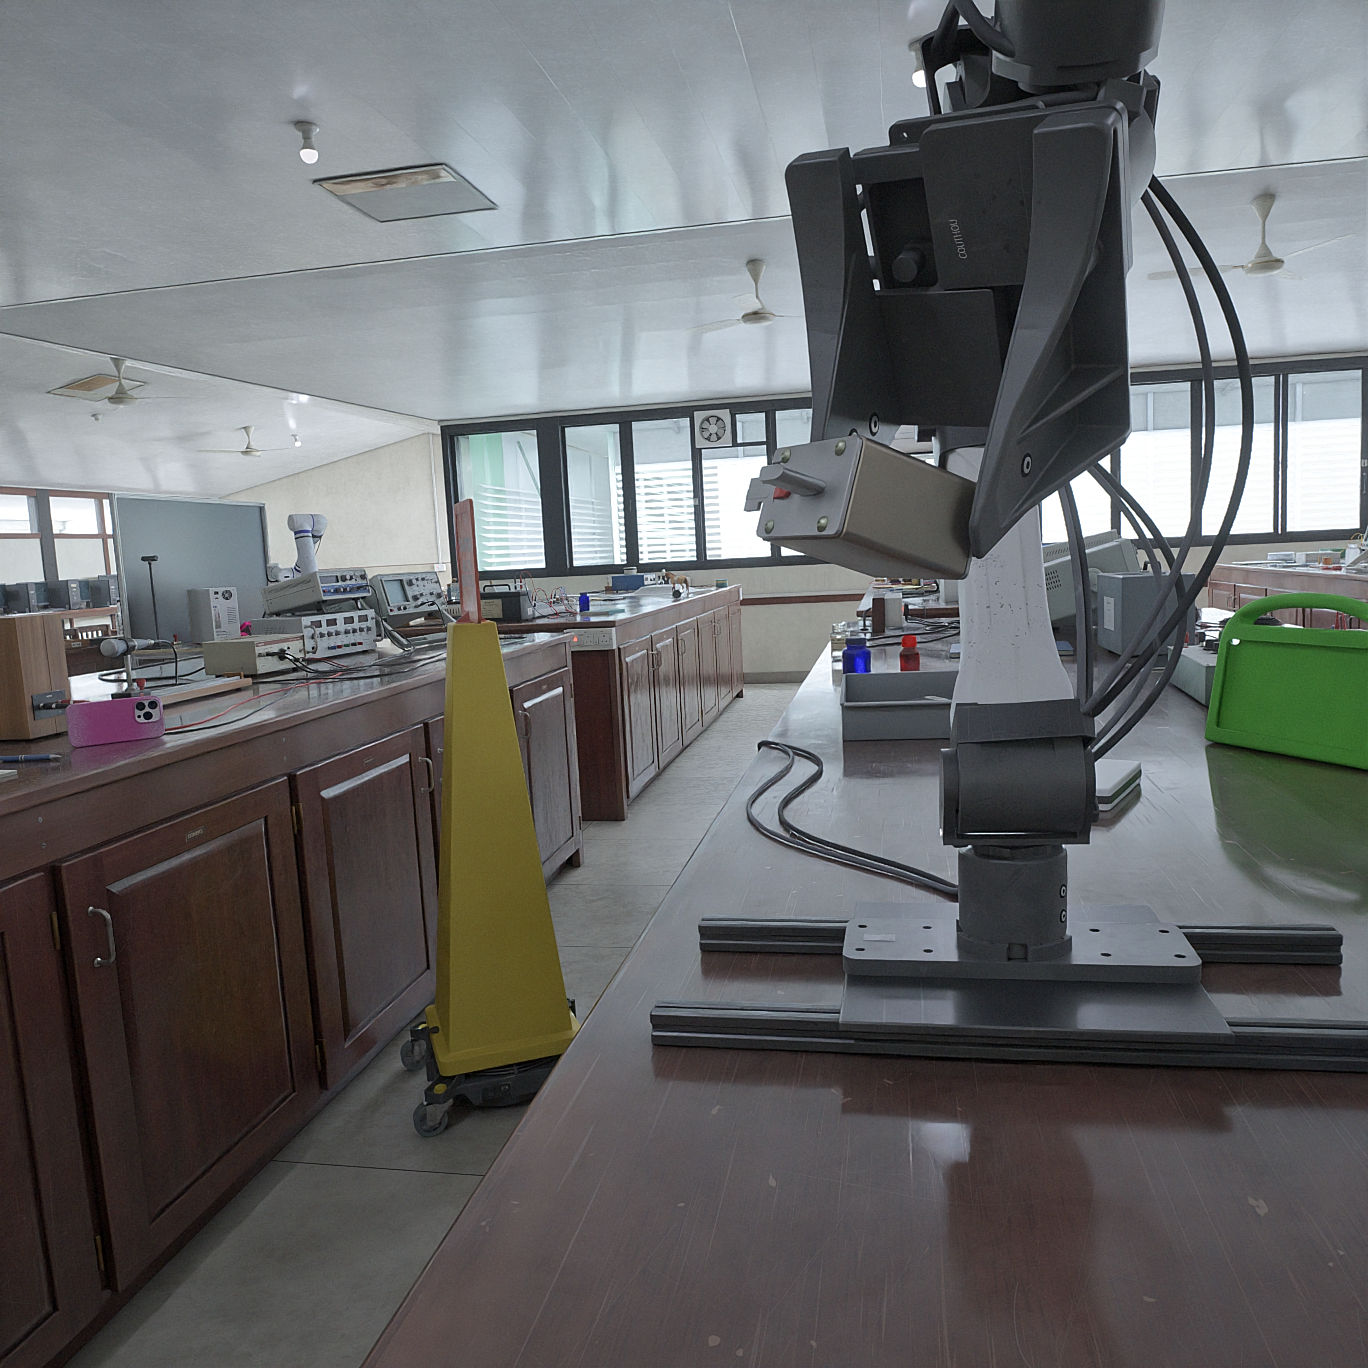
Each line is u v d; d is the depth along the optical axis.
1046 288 0.312
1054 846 0.636
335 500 15.429
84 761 1.691
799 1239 0.435
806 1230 0.441
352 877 2.376
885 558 0.318
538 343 7.821
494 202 5.535
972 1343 0.373
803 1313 0.393
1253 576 6.873
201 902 1.860
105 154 4.606
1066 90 0.376
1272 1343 0.364
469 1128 2.244
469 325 7.479
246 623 7.947
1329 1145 0.479
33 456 11.121
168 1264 1.838
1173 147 5.203
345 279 6.733
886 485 0.307
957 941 0.651
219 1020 1.898
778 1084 0.563
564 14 3.638
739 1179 0.479
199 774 1.888
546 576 9.568
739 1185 0.475
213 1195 1.866
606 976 3.023
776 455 0.339
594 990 2.930
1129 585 2.292
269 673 3.015
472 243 6.231
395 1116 2.307
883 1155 0.492
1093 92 0.366
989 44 0.375
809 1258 0.423
